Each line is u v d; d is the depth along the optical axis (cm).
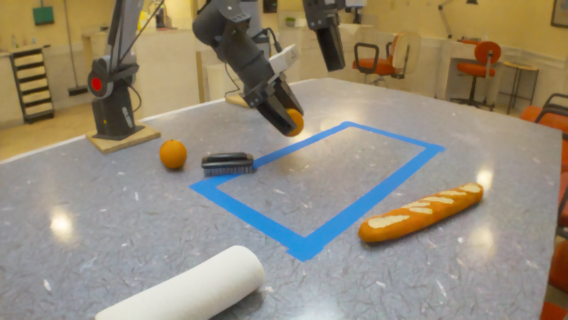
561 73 314.9
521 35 380.7
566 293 107.6
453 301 30.6
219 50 52.0
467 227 42.0
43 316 27.0
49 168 56.7
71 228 40.4
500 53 336.9
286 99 59.5
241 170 56.7
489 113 93.5
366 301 31.3
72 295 30.0
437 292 31.9
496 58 339.1
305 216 44.8
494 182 53.6
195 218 44.0
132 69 65.5
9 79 297.2
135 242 38.8
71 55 368.0
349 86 119.6
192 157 61.9
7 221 40.5
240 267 29.6
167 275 34.0
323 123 80.6
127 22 57.6
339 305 30.9
